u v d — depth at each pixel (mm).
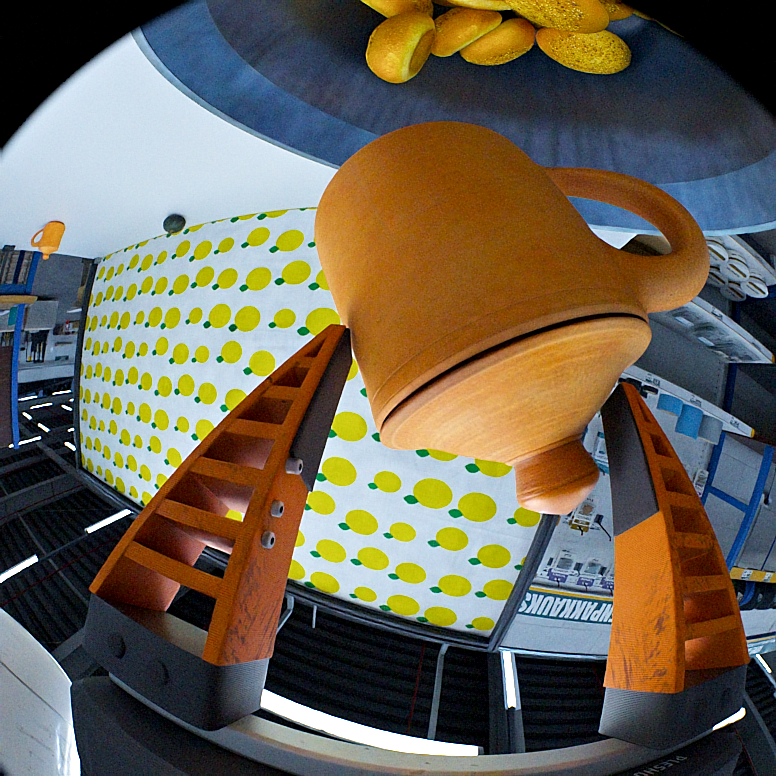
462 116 145
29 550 3525
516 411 62
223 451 58
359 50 86
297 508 64
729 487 1160
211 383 748
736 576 856
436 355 54
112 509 6501
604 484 1263
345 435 710
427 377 57
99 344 824
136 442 863
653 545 52
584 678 4695
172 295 716
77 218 361
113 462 921
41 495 4884
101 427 903
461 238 50
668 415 1133
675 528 59
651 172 103
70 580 3630
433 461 687
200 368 746
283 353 694
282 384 66
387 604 793
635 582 55
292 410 59
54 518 4810
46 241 314
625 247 857
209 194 479
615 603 60
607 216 148
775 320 714
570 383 58
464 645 750
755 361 747
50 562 3467
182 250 678
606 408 79
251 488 51
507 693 3129
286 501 57
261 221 624
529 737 3533
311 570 813
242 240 644
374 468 714
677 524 58
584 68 69
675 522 59
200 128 232
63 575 3447
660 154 88
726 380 1047
